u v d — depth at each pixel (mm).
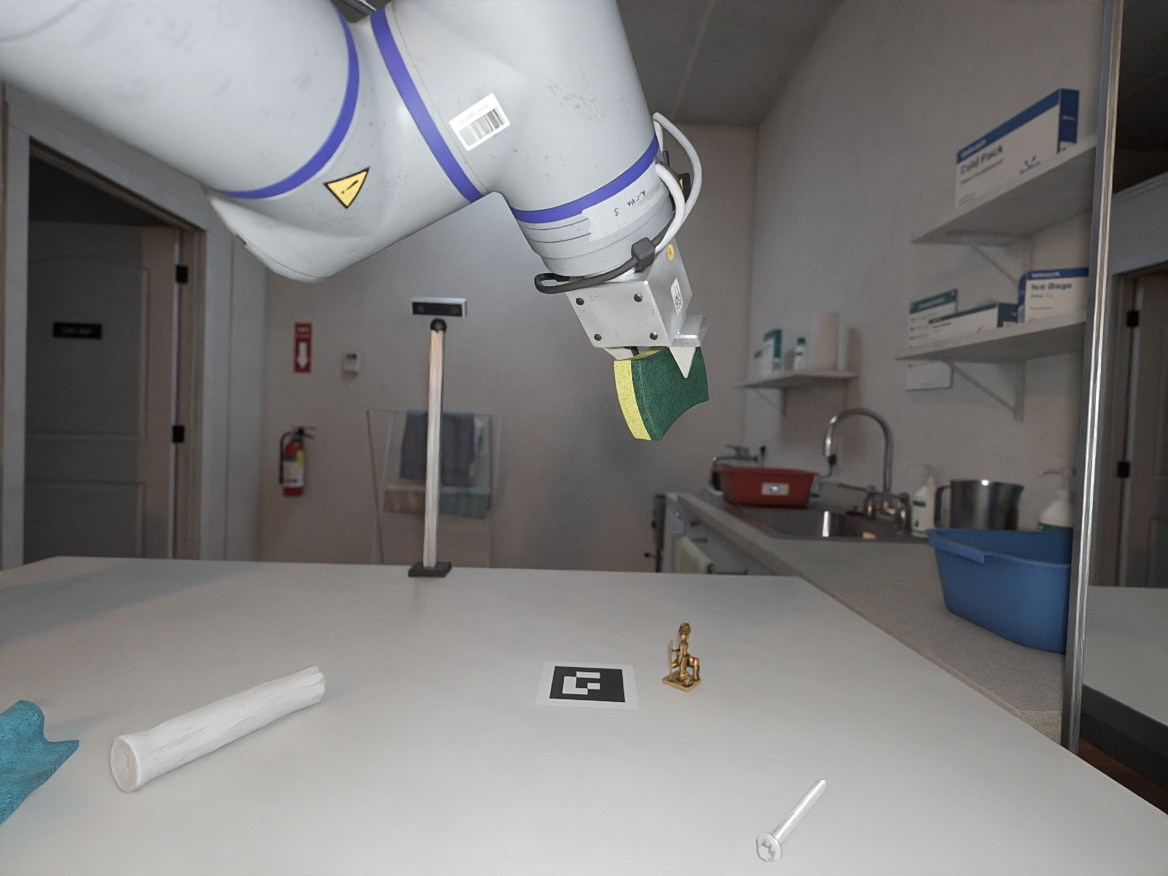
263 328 3357
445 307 929
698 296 3449
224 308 2971
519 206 331
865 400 2077
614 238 333
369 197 285
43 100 182
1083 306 1050
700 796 401
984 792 418
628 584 928
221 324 2951
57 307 2731
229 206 284
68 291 2731
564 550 3461
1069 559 965
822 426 2417
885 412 1944
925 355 1355
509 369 3423
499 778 412
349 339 3387
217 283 2904
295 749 438
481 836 354
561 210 319
